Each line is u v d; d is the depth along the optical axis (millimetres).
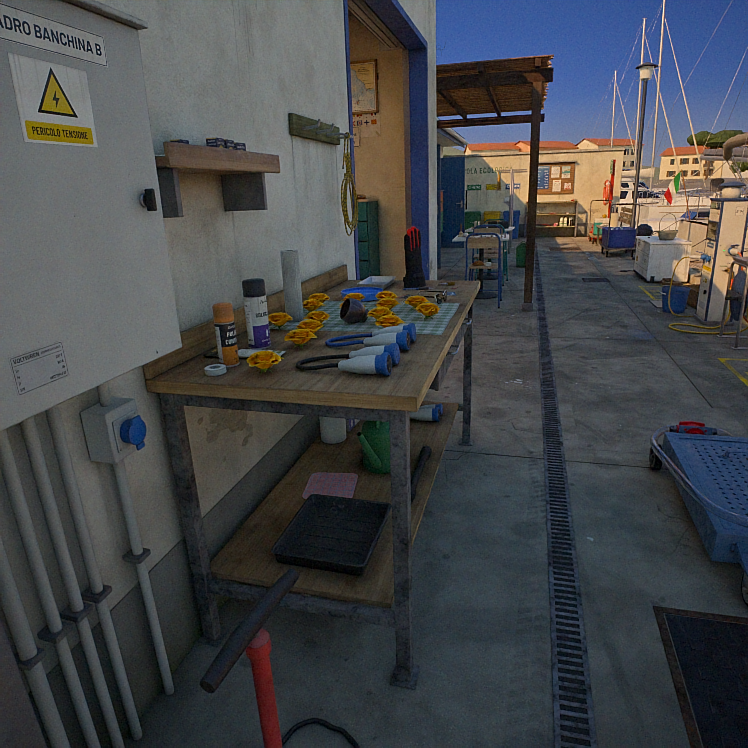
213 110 1574
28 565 1036
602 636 1577
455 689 1430
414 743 1288
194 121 1488
